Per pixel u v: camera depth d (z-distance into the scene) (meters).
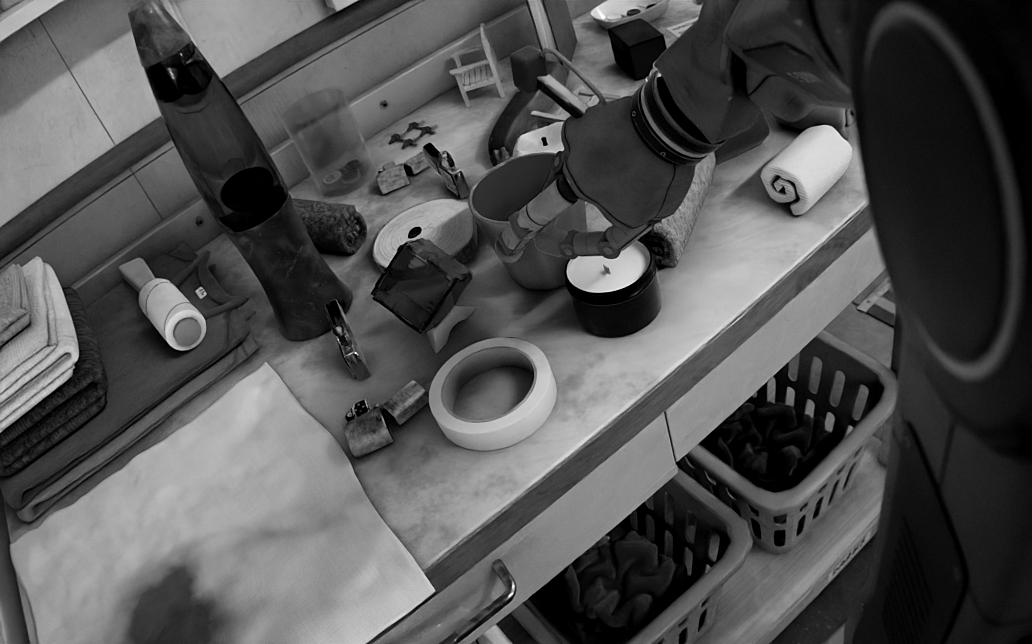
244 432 0.725
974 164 0.099
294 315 0.784
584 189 0.488
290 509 0.641
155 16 0.585
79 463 0.746
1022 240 0.094
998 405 0.113
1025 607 0.149
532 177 0.753
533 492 0.594
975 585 0.164
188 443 0.739
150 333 0.853
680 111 0.438
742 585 1.275
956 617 0.181
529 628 1.055
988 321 0.107
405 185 0.961
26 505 0.722
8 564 0.748
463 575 0.649
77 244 0.926
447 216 0.851
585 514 0.712
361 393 0.720
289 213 0.732
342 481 0.643
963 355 0.120
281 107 1.007
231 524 0.649
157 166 0.945
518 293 0.754
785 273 0.669
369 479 0.644
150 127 0.912
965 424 0.131
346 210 0.858
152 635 0.585
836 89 0.282
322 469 0.660
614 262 0.676
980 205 0.100
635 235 0.550
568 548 0.723
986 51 0.090
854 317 1.752
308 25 0.973
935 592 0.196
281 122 1.017
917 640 0.219
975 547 0.162
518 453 0.618
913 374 0.195
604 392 0.636
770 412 1.289
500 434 0.614
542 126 0.878
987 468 0.149
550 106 0.972
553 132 0.810
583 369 0.660
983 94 0.094
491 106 1.045
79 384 0.722
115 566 0.648
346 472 0.648
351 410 0.691
